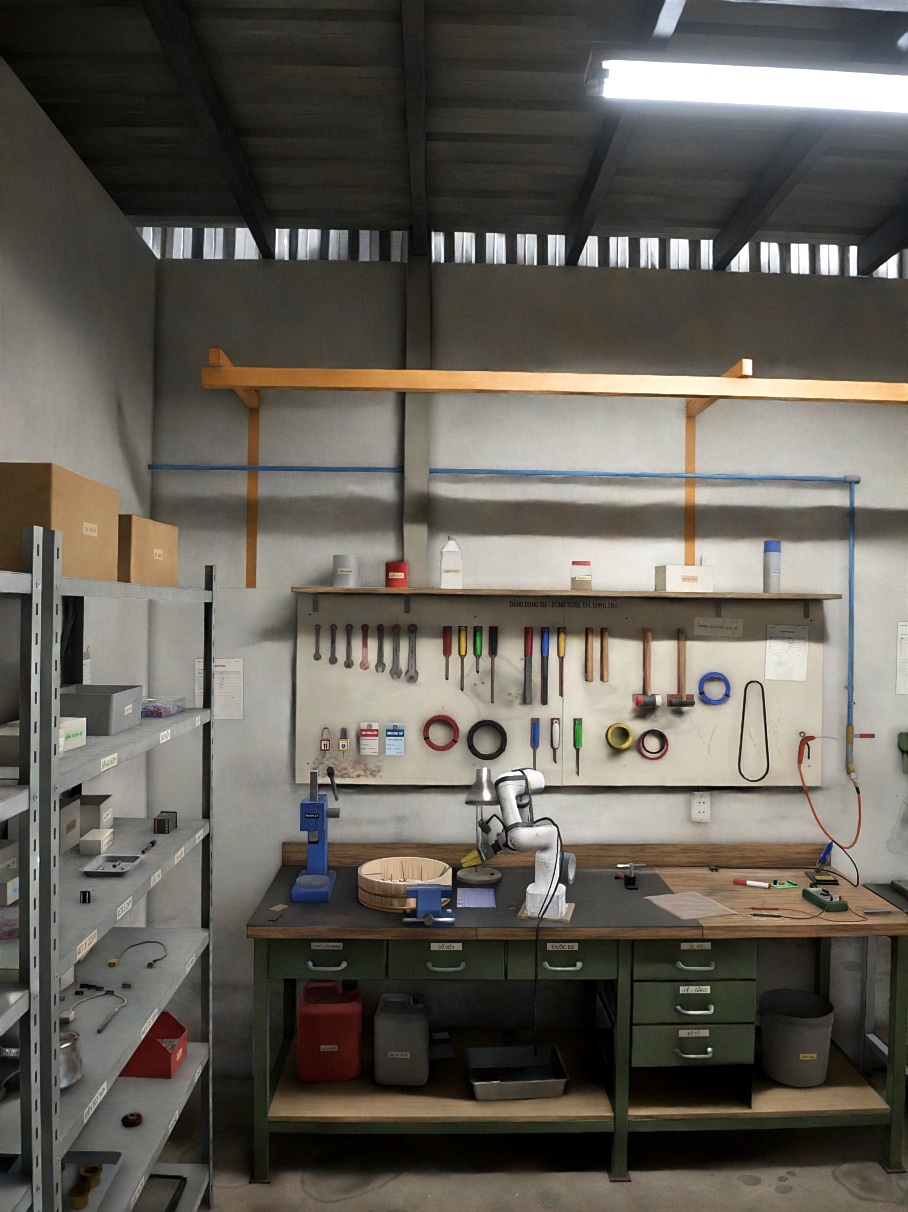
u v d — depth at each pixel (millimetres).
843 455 3656
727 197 3306
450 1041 3431
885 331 3666
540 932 2887
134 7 2262
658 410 3635
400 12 2284
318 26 2317
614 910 3051
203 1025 2763
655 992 2918
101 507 1982
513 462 3617
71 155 2700
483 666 3572
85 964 2453
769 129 2785
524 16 2293
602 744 3583
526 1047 3253
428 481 3546
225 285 3590
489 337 3618
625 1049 2919
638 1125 2922
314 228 3591
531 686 3577
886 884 3619
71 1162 2116
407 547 3538
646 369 3636
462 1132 2904
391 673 3540
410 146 2699
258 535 3582
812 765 3607
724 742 3597
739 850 3595
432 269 3614
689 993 2921
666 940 2920
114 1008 2183
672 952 2921
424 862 3305
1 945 1682
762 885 3307
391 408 3602
